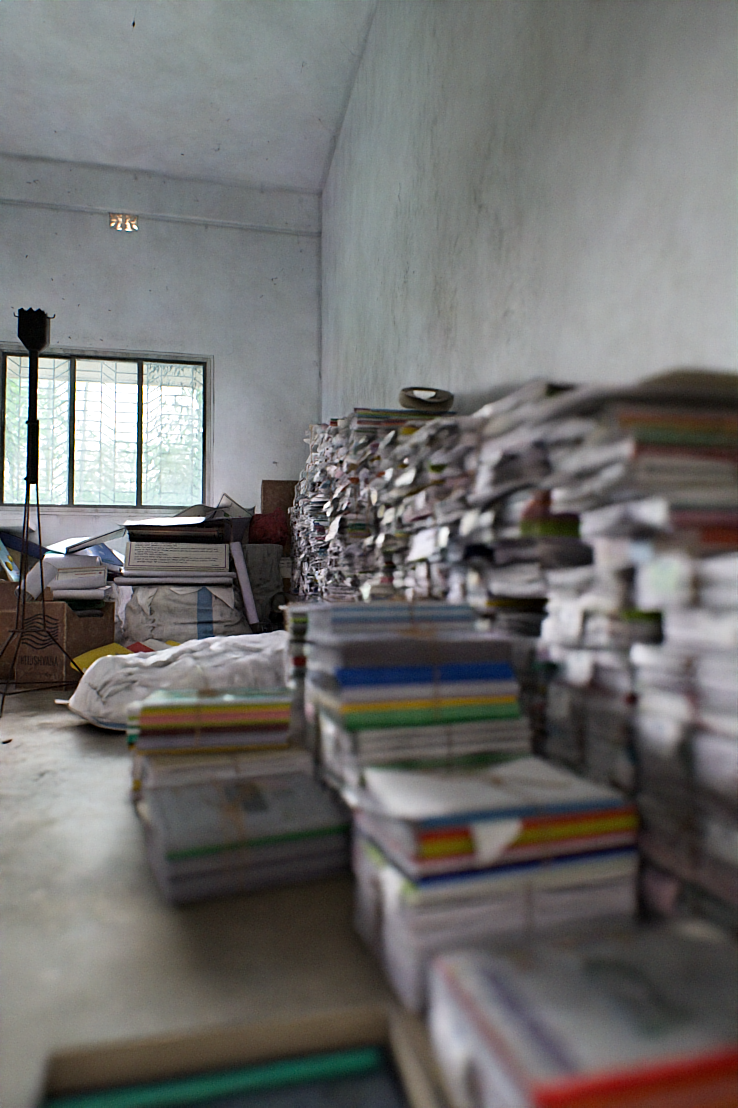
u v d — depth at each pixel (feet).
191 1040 2.277
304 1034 2.359
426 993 2.624
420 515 5.898
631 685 3.156
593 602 3.420
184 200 17.549
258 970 2.901
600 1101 1.615
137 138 16.127
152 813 3.872
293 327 18.175
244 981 2.819
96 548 14.223
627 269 4.949
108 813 5.026
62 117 15.401
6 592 13.298
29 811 5.088
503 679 3.836
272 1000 2.685
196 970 2.905
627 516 3.087
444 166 8.805
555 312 5.972
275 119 15.523
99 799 5.376
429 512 5.558
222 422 17.625
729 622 2.539
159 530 13.643
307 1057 2.337
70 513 16.692
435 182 9.152
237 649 9.260
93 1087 2.202
